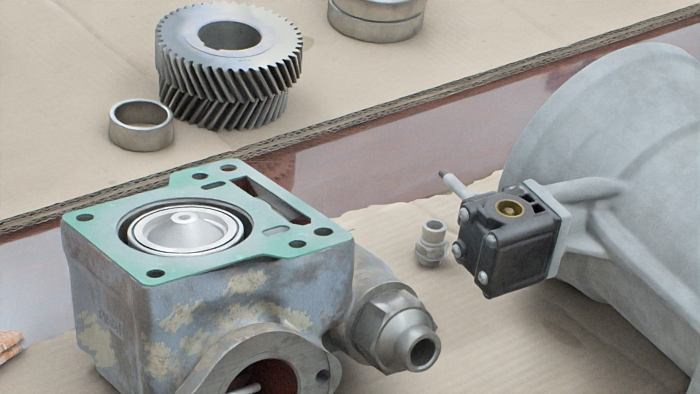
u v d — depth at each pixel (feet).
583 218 3.675
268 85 4.397
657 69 3.754
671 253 3.557
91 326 3.570
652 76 3.735
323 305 3.461
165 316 3.295
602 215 3.659
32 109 4.434
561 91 3.725
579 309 4.015
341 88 4.678
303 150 4.481
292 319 3.435
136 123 4.431
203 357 3.346
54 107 4.452
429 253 4.053
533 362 3.839
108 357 3.547
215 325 3.397
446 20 5.050
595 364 3.854
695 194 3.572
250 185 3.688
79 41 4.737
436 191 4.386
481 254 3.568
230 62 4.347
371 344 3.477
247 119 4.432
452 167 4.486
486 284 3.585
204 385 3.324
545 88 4.865
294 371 3.447
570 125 3.705
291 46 4.444
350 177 4.400
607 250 3.635
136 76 4.620
